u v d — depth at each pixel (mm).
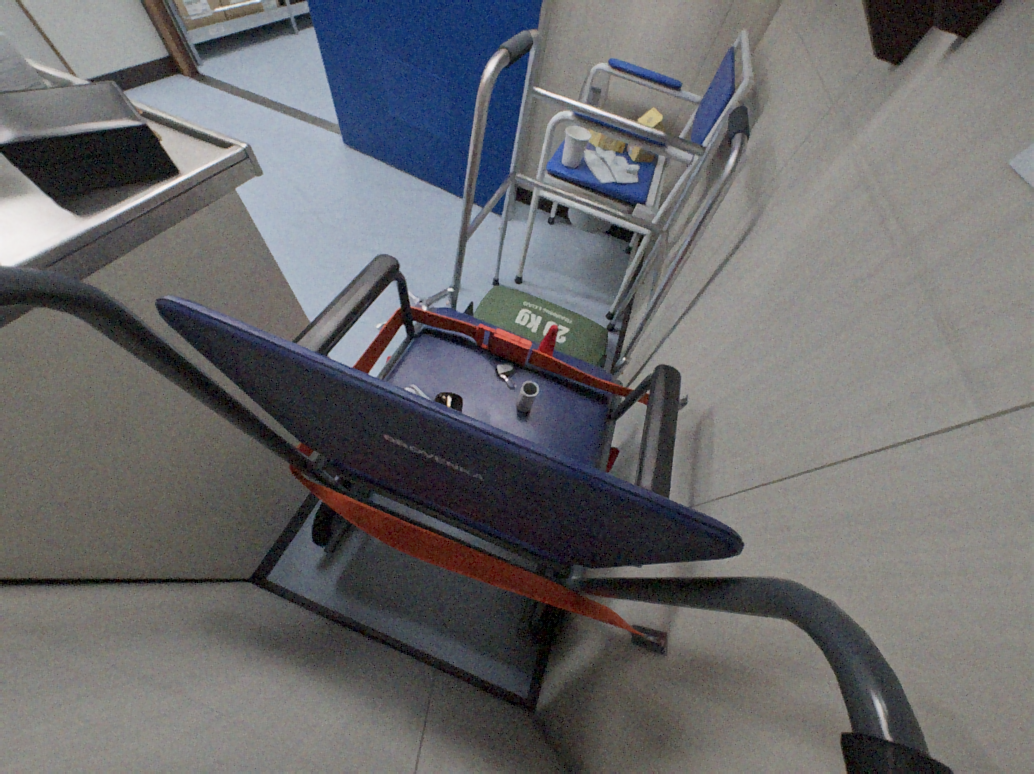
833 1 682
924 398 250
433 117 1525
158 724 265
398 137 1680
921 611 207
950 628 193
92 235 315
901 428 257
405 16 1285
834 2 676
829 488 294
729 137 617
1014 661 168
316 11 1413
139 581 515
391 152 1763
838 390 323
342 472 571
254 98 1961
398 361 659
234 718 309
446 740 445
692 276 857
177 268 392
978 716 172
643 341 1066
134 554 478
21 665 263
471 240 1628
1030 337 208
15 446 320
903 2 384
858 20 557
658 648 423
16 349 297
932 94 352
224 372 293
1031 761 153
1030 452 189
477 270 1528
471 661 822
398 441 264
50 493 360
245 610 590
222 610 545
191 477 519
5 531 337
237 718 311
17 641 286
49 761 203
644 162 1278
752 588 204
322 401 254
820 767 225
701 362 622
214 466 553
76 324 328
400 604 856
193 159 401
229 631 481
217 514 600
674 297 934
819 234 440
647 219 1130
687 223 1110
